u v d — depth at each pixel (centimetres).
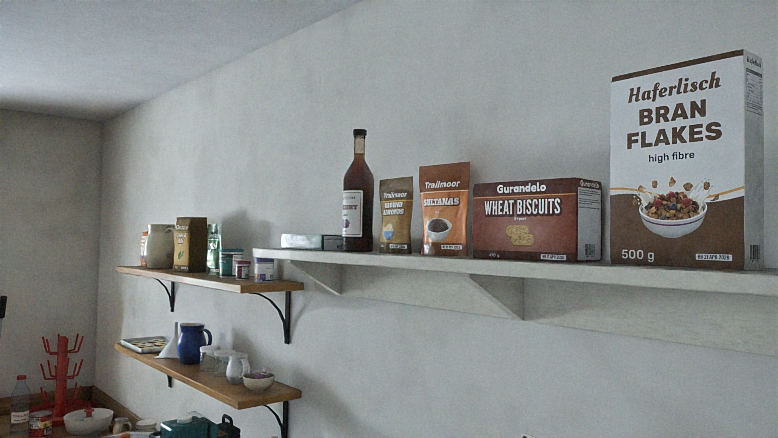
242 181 212.9
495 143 126.4
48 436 281.1
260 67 205.7
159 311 269.7
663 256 84.1
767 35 88.2
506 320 122.6
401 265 114.7
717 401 91.7
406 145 147.6
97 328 341.9
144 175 290.8
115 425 278.9
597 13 109.3
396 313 148.3
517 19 123.1
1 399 311.3
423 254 123.6
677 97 83.3
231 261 192.2
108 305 327.6
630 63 104.2
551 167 115.7
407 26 148.8
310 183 179.6
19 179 319.6
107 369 325.1
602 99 108.0
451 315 134.2
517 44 122.9
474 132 130.9
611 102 91.2
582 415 108.9
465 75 133.5
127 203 308.9
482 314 124.6
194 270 215.7
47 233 327.9
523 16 122.0
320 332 173.0
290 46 191.1
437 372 136.9
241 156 214.1
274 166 196.2
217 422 221.5
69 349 334.1
